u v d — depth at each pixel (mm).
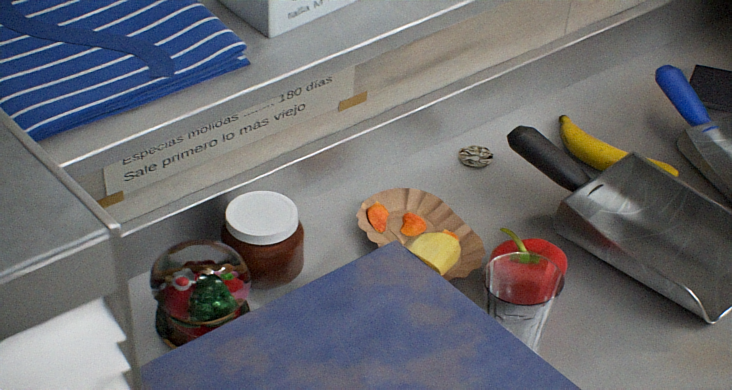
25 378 630
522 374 1737
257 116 1900
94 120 1390
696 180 2087
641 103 2178
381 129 2022
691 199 1998
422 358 1747
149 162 1851
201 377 1723
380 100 2017
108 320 642
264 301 1938
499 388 1724
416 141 2084
